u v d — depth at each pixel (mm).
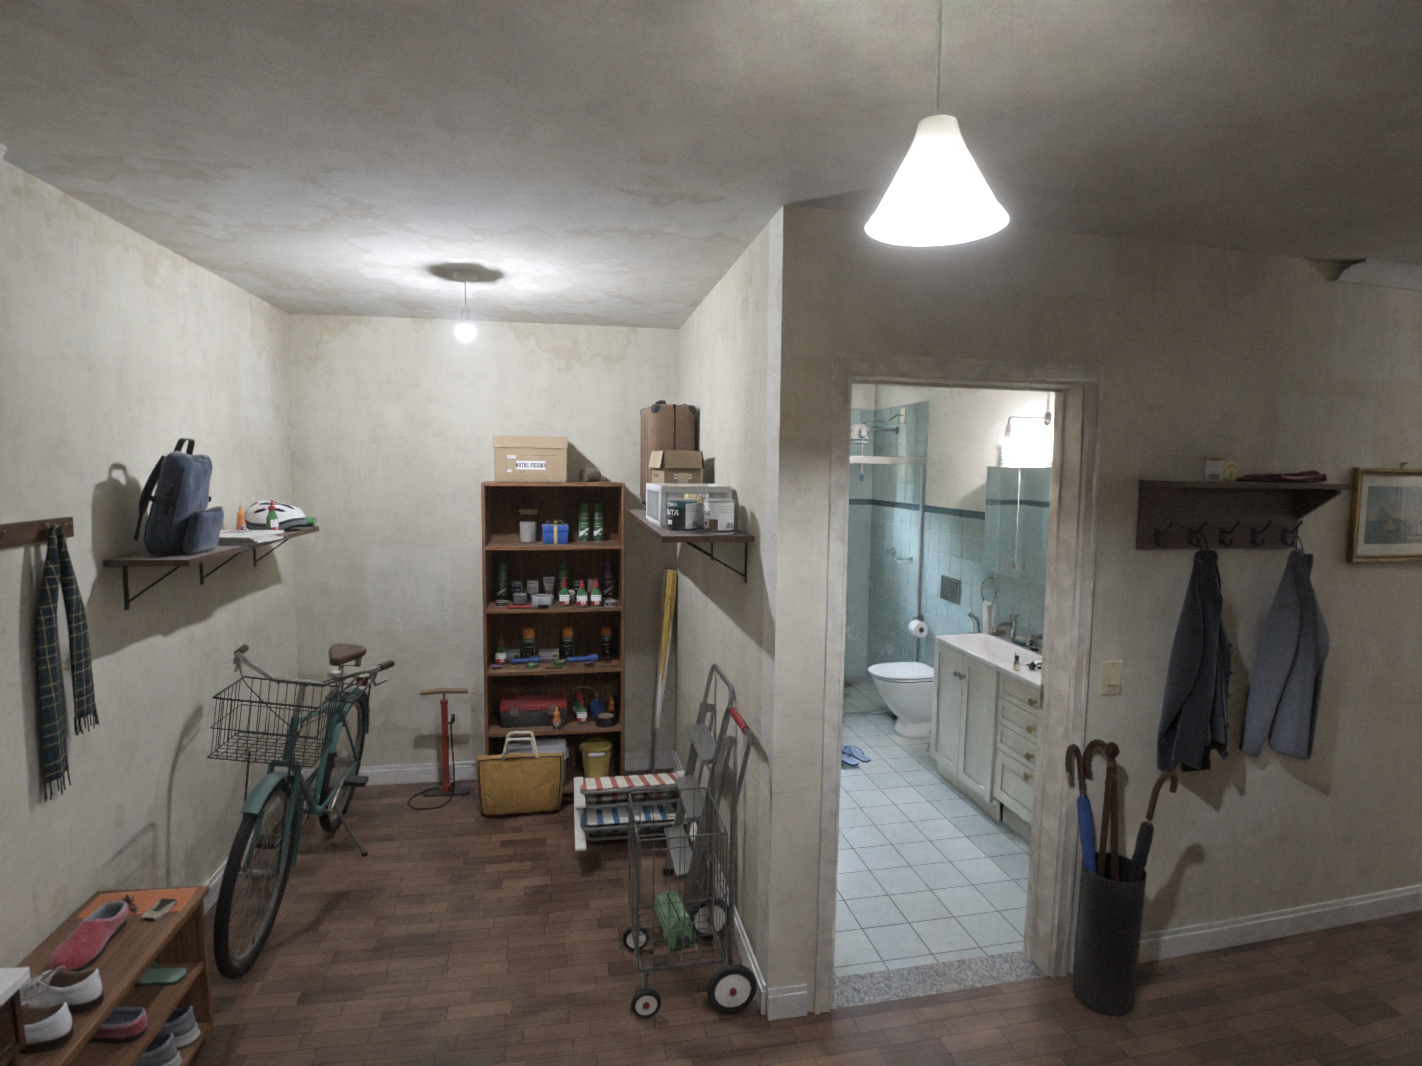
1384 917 2888
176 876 2678
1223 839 2701
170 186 2036
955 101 1543
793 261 2214
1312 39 1255
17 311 1888
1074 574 2483
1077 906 2595
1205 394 2530
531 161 1891
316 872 3204
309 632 3993
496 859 3360
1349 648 2748
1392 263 2567
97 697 2236
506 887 3135
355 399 3947
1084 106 1544
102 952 1878
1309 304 2589
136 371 2458
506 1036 2292
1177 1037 2285
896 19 1257
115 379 2338
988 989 2529
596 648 4273
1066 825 2543
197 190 2071
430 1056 2200
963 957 2704
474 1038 2279
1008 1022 2370
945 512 5110
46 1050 1538
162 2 1197
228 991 2439
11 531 1852
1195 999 2457
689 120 1656
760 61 1404
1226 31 1248
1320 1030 2290
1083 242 2394
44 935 1956
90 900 2112
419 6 1229
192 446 2504
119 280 2349
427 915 2919
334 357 3910
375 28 1292
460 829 3632
